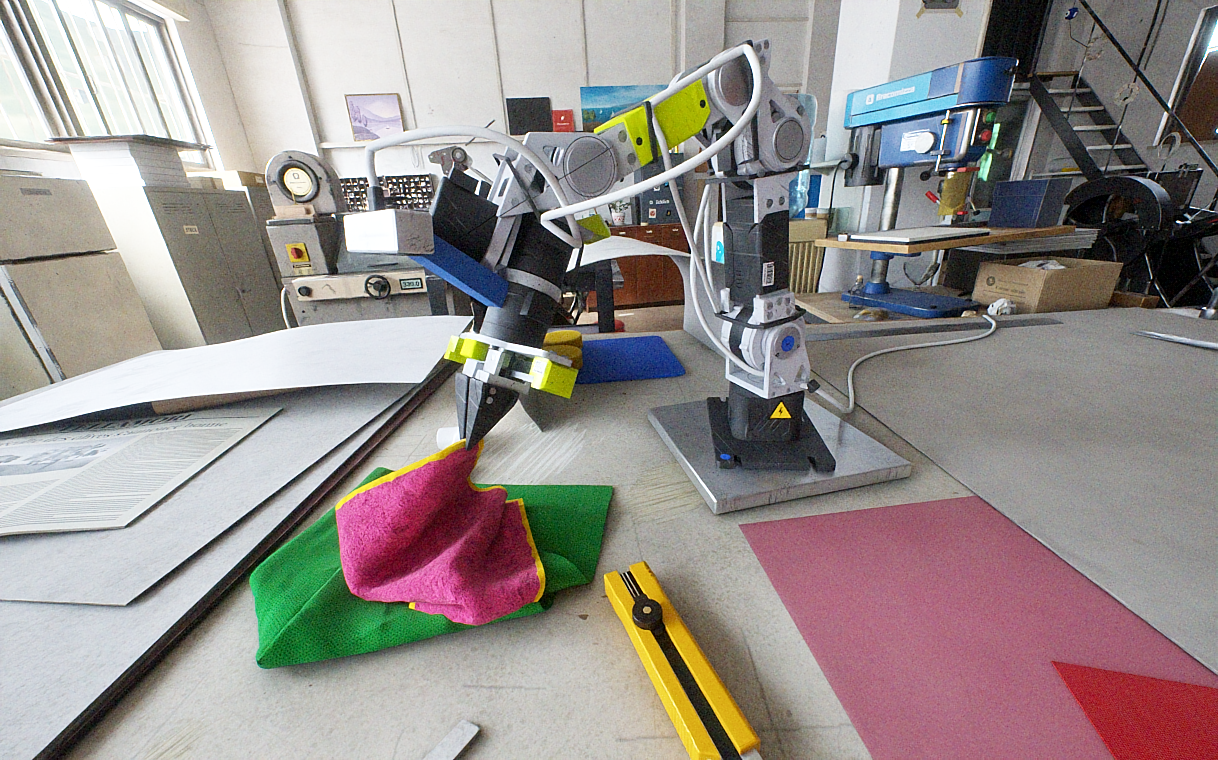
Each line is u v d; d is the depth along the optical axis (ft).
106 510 1.623
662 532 1.471
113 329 7.350
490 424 1.240
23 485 1.808
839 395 2.371
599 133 1.272
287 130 14.849
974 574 1.247
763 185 1.426
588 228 1.299
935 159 4.038
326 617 1.135
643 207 16.576
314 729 0.961
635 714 0.956
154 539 1.487
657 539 1.442
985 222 4.552
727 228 1.610
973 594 1.187
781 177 1.442
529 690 1.015
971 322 3.442
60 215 6.721
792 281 5.595
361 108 15.247
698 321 3.380
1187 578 1.187
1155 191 11.073
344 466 1.913
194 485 1.787
